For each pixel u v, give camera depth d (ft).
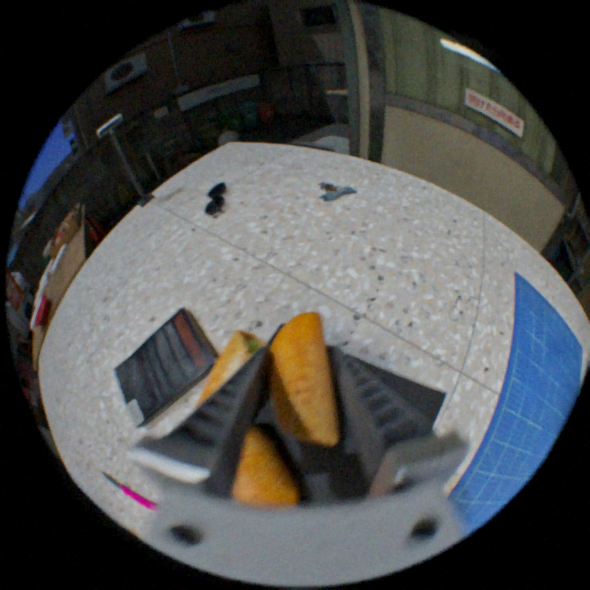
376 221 1.214
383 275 1.007
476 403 0.609
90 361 0.889
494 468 0.368
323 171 1.601
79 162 4.156
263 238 1.226
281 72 8.466
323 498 0.307
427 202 1.297
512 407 0.517
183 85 7.178
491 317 0.799
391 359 0.794
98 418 0.675
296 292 1.009
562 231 1.119
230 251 1.204
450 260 1.012
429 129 2.087
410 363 0.772
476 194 2.329
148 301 1.087
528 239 1.945
